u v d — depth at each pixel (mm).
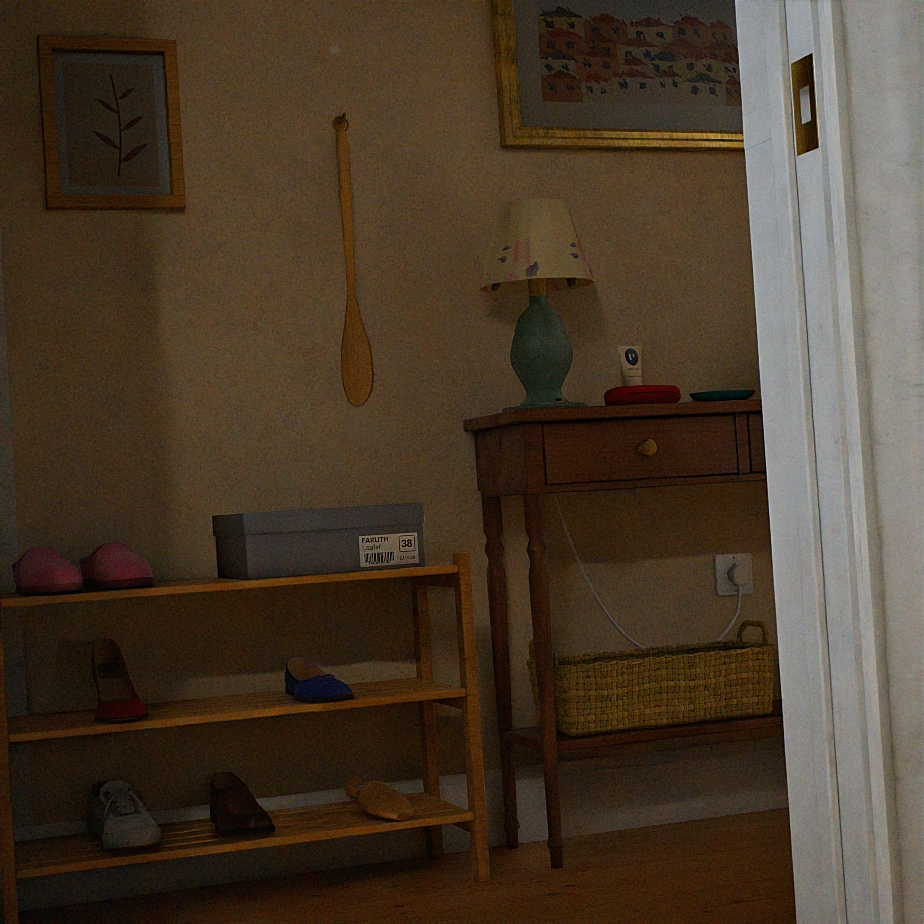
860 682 1604
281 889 2943
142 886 2970
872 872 1599
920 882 1602
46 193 2970
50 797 2942
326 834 2811
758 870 2860
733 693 3130
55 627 2957
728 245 3440
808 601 1655
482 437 3169
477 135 3266
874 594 1597
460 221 3246
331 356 3148
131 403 3019
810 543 1646
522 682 3247
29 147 2978
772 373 1718
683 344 3396
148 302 3037
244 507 3080
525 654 3252
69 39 2982
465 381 3235
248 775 3060
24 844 2860
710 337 3417
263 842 2775
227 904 2854
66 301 2988
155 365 3036
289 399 3117
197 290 3068
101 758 2974
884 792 1591
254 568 2810
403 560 2907
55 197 2962
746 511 3427
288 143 3138
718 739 3383
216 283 3080
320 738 3108
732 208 3447
